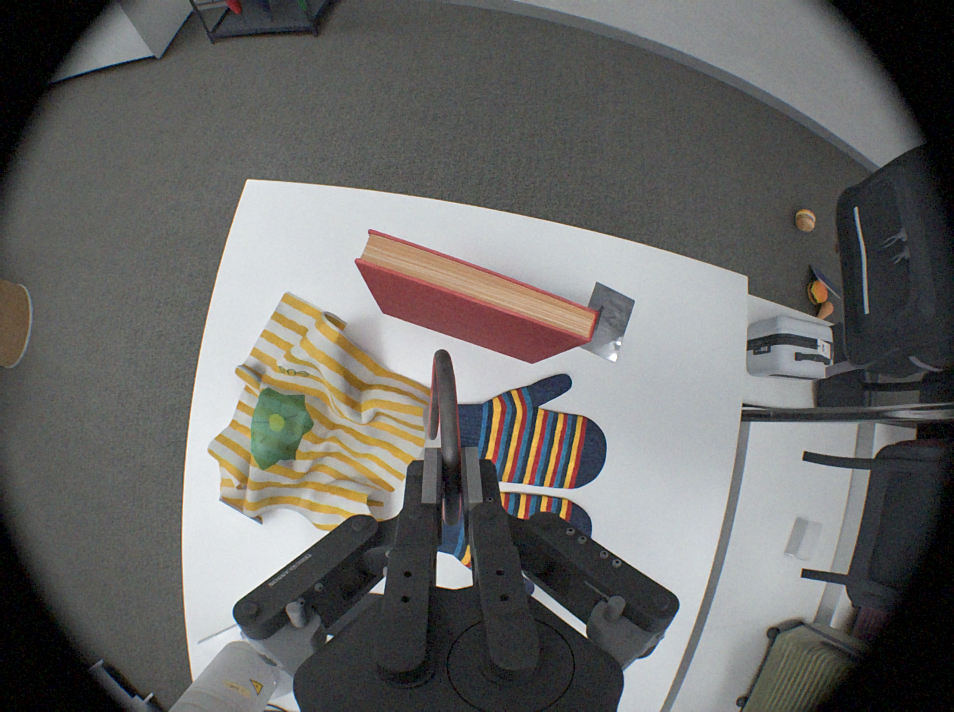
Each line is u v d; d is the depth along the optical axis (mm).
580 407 542
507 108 1569
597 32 1665
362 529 132
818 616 1241
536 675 85
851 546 1216
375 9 1594
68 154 1385
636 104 1633
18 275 1294
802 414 716
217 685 332
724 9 1264
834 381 1382
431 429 404
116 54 1308
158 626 1203
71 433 1261
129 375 1324
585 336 339
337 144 1493
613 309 558
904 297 325
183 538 474
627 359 554
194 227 1411
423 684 83
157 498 1282
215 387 505
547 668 87
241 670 383
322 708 73
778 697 962
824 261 1647
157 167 1423
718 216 1600
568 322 339
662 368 557
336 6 1583
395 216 550
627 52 1675
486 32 1617
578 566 118
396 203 552
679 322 567
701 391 559
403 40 1578
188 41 1507
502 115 1563
